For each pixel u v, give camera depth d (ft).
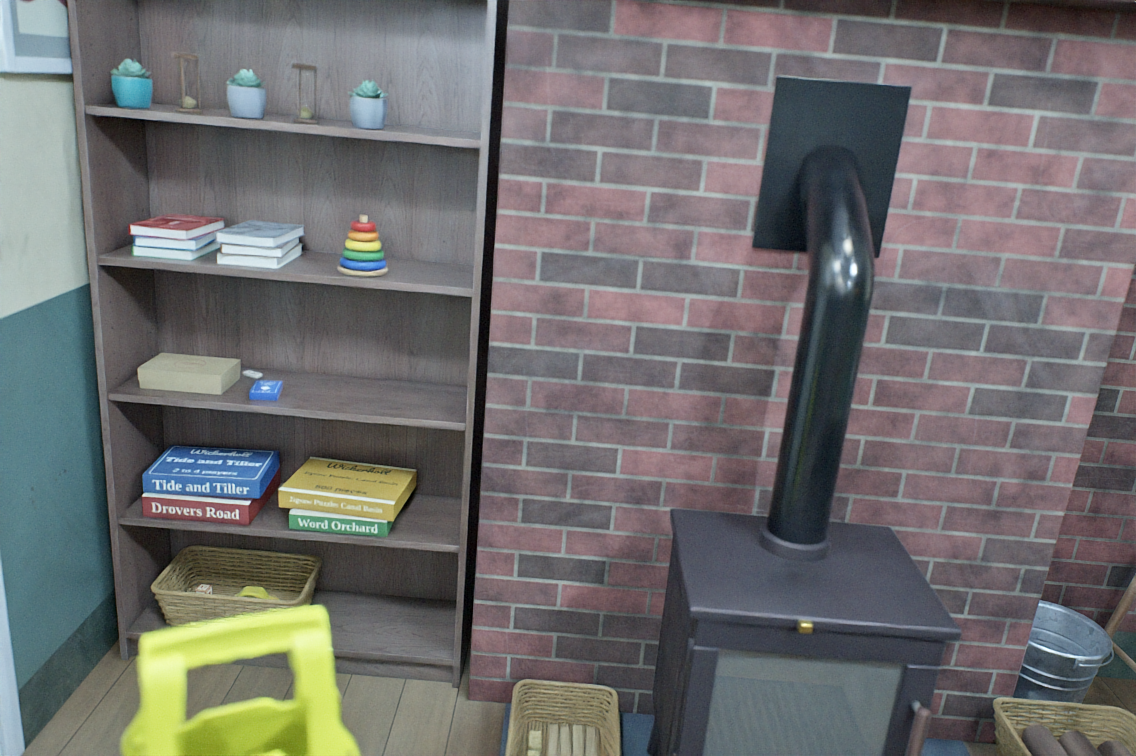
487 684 7.693
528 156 6.326
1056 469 6.979
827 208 5.853
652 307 6.644
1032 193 6.337
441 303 7.778
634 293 6.614
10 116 5.975
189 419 8.159
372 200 7.517
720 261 6.529
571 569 7.333
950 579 7.294
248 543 8.539
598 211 6.435
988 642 7.468
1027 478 7.007
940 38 6.035
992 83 6.116
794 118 6.174
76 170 6.815
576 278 6.588
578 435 6.970
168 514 7.496
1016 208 6.371
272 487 8.053
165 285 7.777
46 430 6.713
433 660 7.814
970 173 6.303
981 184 6.324
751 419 6.901
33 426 6.542
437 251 7.639
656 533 7.217
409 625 8.234
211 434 8.200
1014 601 7.344
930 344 6.690
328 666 3.358
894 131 6.188
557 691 7.512
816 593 5.781
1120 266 6.483
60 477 6.959
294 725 3.748
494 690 7.710
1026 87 6.120
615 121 6.241
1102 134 6.205
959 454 6.956
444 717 7.527
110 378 7.150
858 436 6.927
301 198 7.523
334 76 7.218
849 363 5.774
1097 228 6.403
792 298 6.603
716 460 7.012
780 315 6.644
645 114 6.223
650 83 6.159
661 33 6.059
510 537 7.254
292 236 7.234
